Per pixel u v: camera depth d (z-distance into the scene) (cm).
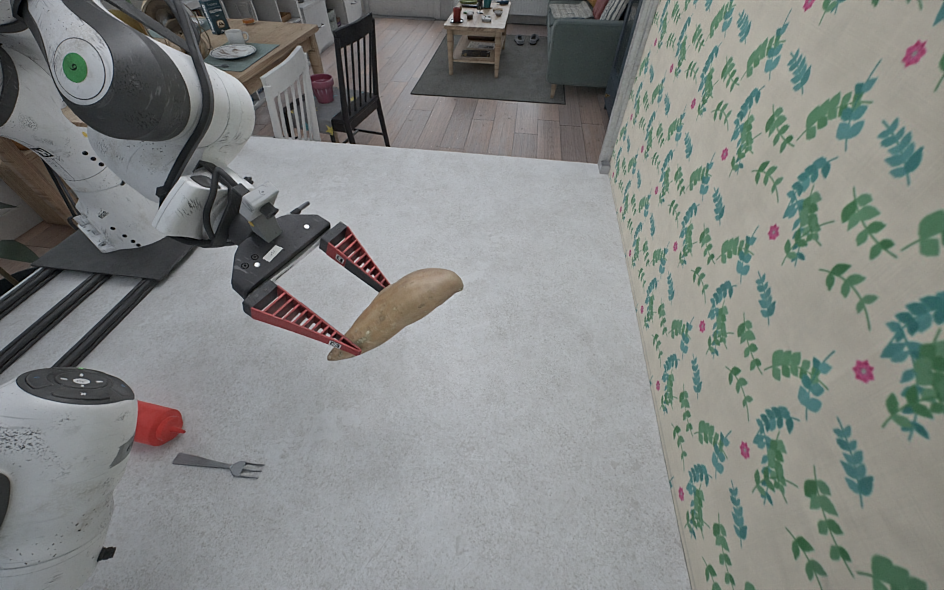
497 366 72.4
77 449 30.8
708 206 56.1
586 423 65.1
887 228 29.7
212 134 43.6
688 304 59.0
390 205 106.2
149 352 73.8
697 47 65.7
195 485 58.2
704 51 63.0
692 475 52.8
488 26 347.0
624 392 69.0
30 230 215.7
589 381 70.4
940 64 27.5
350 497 57.2
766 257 42.5
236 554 52.6
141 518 55.5
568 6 400.0
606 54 310.1
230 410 66.1
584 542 53.7
